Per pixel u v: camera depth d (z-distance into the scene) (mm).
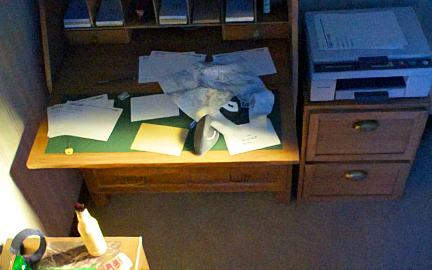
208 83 1888
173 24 2016
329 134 2059
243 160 1648
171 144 1707
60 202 2185
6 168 1712
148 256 2291
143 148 1703
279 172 2254
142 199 2496
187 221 2399
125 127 1772
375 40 1936
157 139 1725
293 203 2429
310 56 1940
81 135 1755
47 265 1584
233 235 2335
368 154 2129
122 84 1917
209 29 2105
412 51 1888
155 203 2476
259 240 2310
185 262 2261
